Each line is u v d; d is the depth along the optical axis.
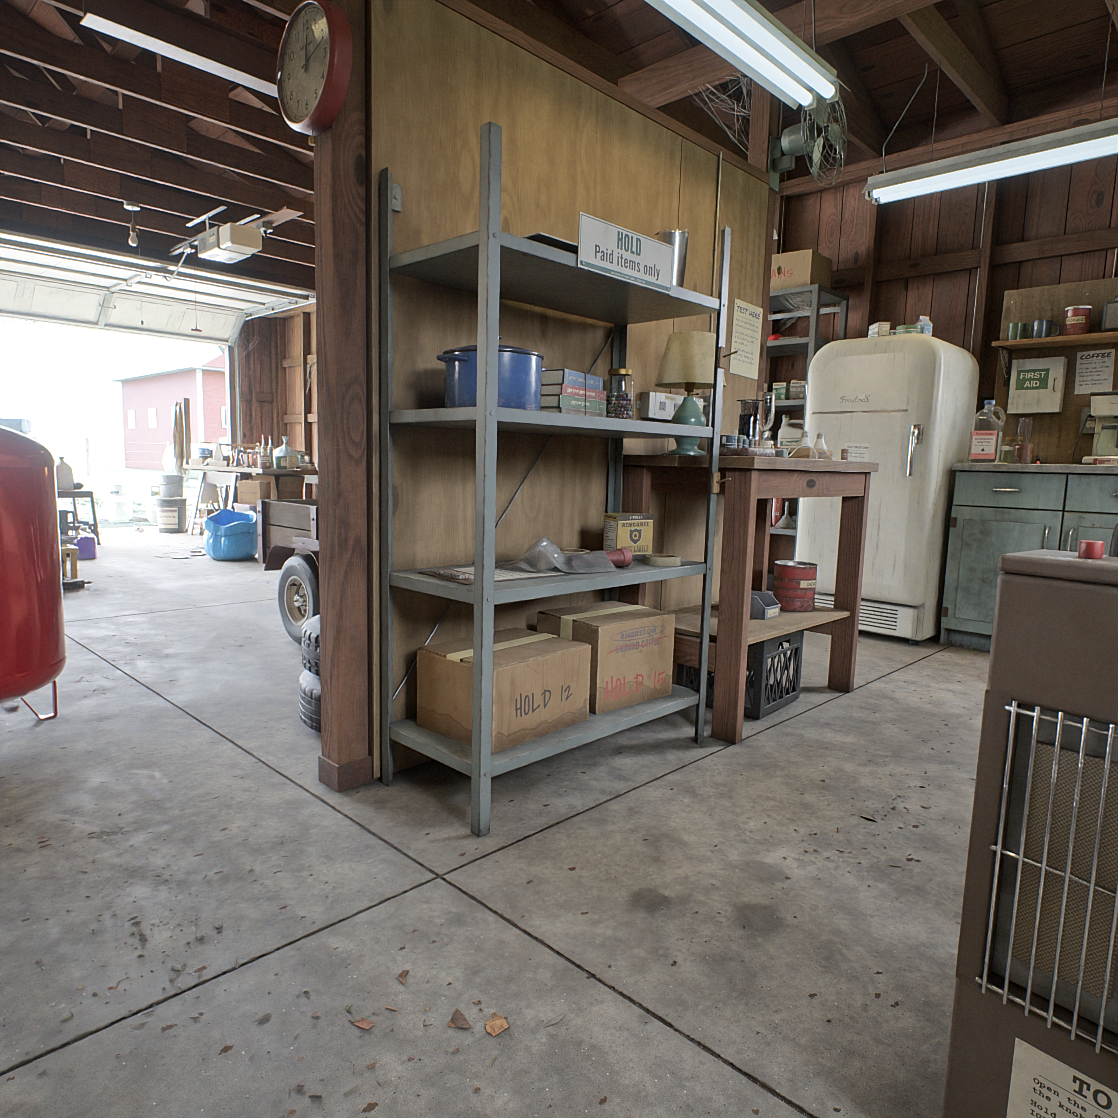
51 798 1.866
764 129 3.031
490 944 1.349
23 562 2.152
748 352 3.057
